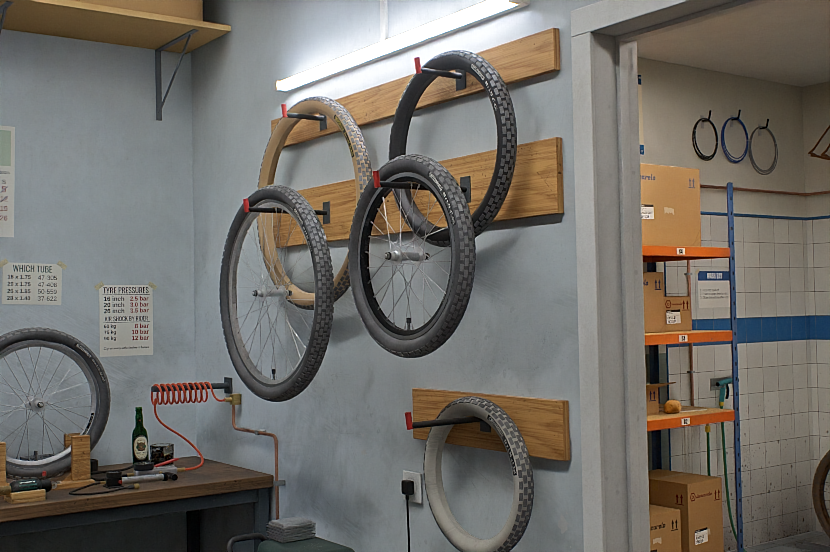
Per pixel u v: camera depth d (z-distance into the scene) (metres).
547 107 2.517
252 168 3.761
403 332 2.612
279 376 3.595
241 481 3.530
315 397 3.399
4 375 3.728
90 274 3.923
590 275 2.383
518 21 2.602
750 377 6.210
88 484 3.442
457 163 2.763
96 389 3.532
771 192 6.350
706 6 2.211
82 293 3.902
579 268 2.412
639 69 5.750
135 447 3.794
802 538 6.337
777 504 6.318
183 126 4.164
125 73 4.031
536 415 2.514
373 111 3.087
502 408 2.615
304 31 3.461
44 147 3.840
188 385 3.789
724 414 5.209
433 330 2.489
